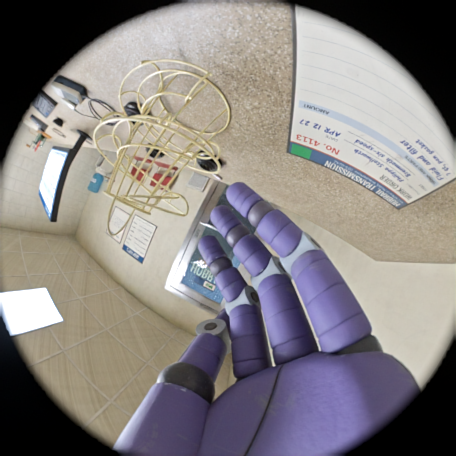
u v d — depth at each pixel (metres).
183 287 1.947
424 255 0.168
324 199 0.290
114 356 0.835
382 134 0.081
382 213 0.196
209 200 2.027
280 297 0.060
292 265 0.059
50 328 0.500
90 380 0.440
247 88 0.122
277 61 0.072
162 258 2.006
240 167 0.340
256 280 0.079
